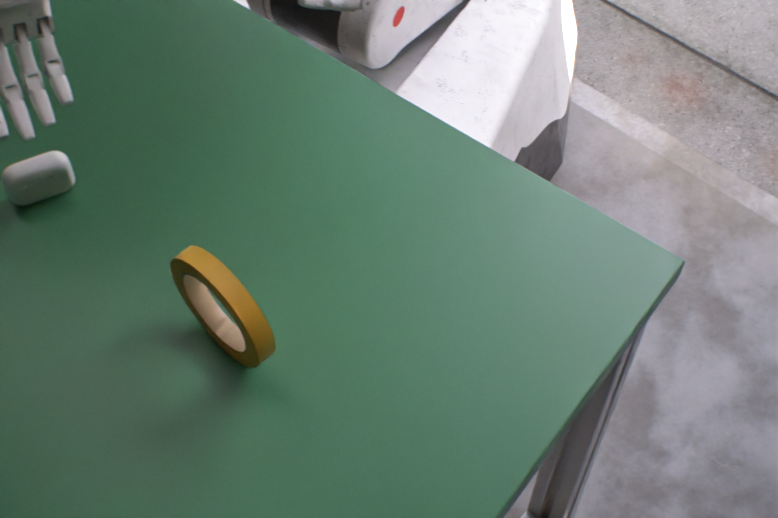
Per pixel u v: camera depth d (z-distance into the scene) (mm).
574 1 2327
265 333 940
